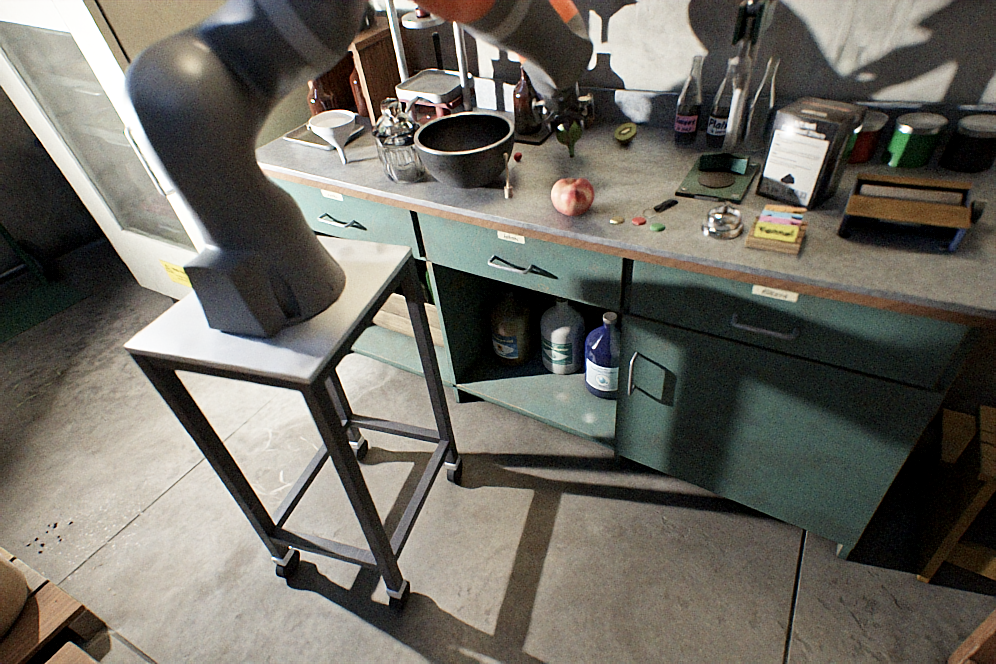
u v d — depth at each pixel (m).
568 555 1.577
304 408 2.084
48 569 1.722
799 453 1.353
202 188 0.891
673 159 1.465
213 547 1.708
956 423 1.550
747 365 1.269
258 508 1.423
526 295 2.293
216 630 1.533
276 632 1.510
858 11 1.299
